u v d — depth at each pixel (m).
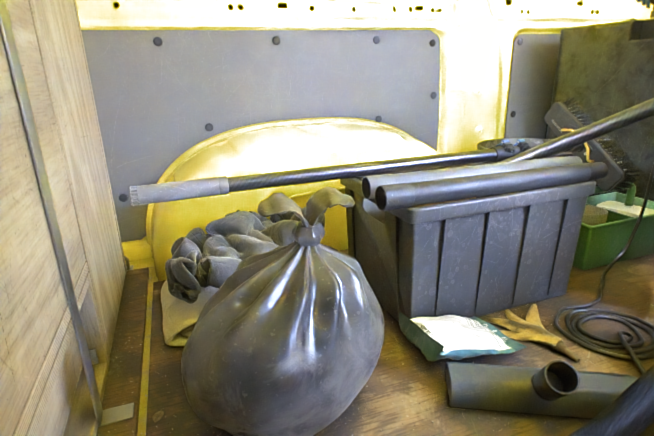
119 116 1.062
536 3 1.352
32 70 0.520
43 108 0.544
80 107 0.781
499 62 1.359
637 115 0.816
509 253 0.778
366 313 0.528
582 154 1.035
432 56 1.296
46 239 0.485
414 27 1.244
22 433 0.353
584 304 0.823
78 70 0.810
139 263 1.146
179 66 1.075
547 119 1.123
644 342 0.719
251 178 0.799
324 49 1.183
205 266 0.720
